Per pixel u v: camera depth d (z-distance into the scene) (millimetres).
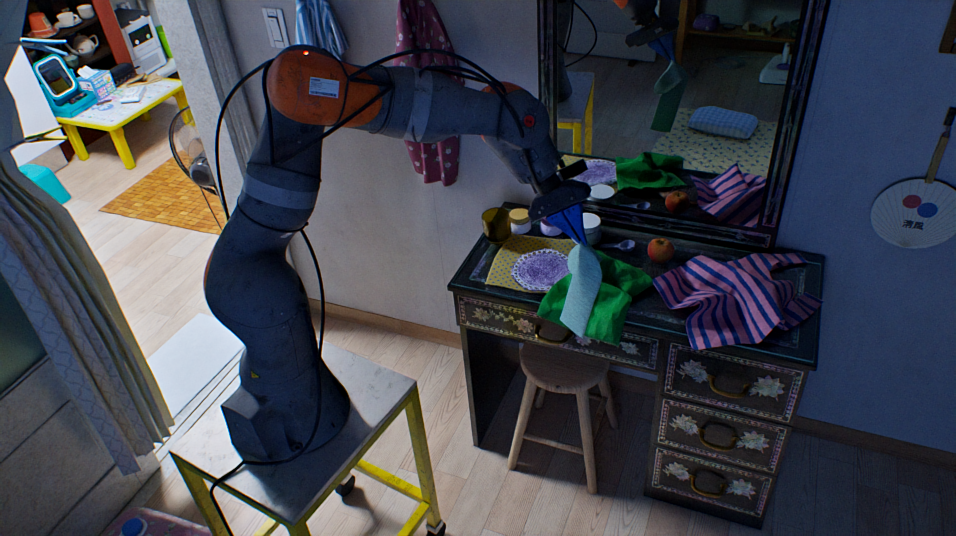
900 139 1701
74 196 3772
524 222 2062
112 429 2026
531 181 1449
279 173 1297
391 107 1297
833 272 1974
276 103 1245
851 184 1809
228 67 2257
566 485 2242
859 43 1611
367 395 1683
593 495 2209
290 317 1368
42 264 1750
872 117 1695
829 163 1798
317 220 2626
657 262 1922
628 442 2356
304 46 1275
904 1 1531
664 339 1765
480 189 2259
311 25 2070
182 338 2851
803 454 2283
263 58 2271
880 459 2254
